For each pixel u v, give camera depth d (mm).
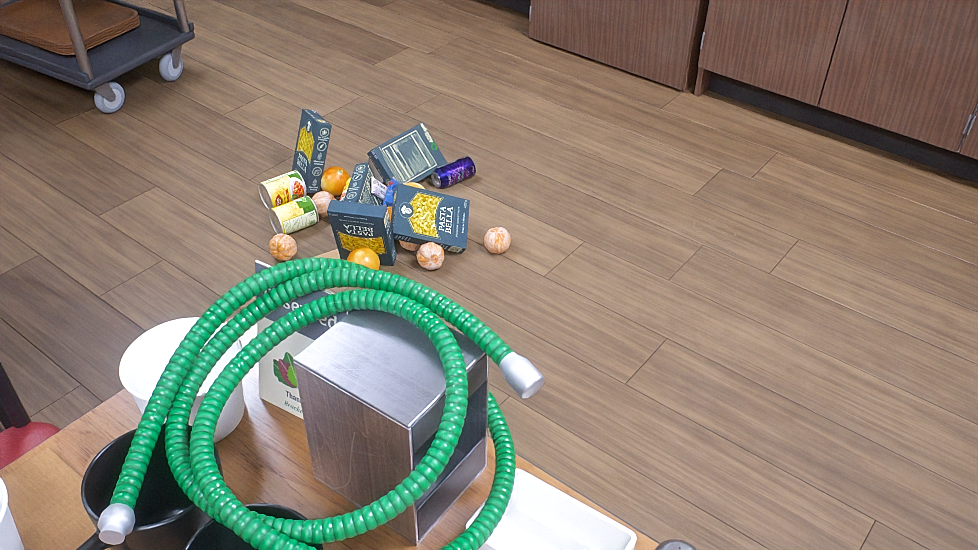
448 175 2394
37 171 2458
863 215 2362
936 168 2547
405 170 2380
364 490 724
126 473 624
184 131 2637
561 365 1912
